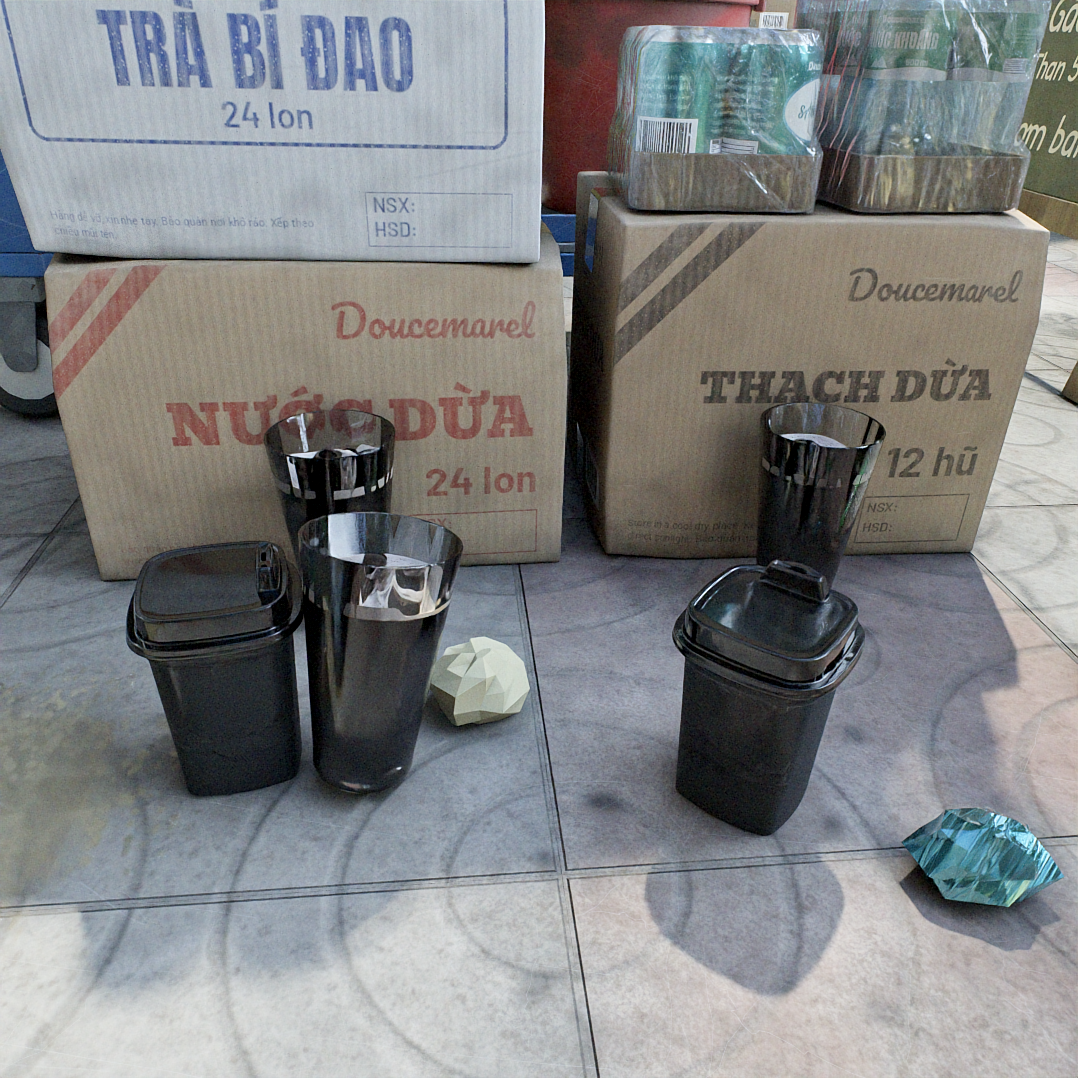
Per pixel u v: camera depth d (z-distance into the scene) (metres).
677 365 0.688
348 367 0.659
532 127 0.592
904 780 0.550
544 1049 0.399
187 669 0.474
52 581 0.724
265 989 0.421
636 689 0.620
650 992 0.424
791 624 0.469
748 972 0.434
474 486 0.719
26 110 0.572
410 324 0.650
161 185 0.596
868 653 0.663
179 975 0.426
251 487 0.695
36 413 1.009
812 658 0.442
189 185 0.597
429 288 0.640
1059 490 0.914
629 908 0.465
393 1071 0.389
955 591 0.741
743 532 0.765
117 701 0.597
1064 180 1.212
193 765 0.510
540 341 0.671
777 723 0.463
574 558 0.774
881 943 0.450
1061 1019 0.417
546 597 0.719
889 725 0.594
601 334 0.720
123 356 0.638
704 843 0.503
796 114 0.637
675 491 0.740
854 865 0.492
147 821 0.508
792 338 0.683
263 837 0.500
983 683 0.635
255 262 0.621
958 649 0.670
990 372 0.712
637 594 0.726
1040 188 1.256
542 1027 0.408
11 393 0.994
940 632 0.689
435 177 0.603
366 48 0.563
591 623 0.689
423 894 0.469
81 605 0.695
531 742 0.572
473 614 0.696
